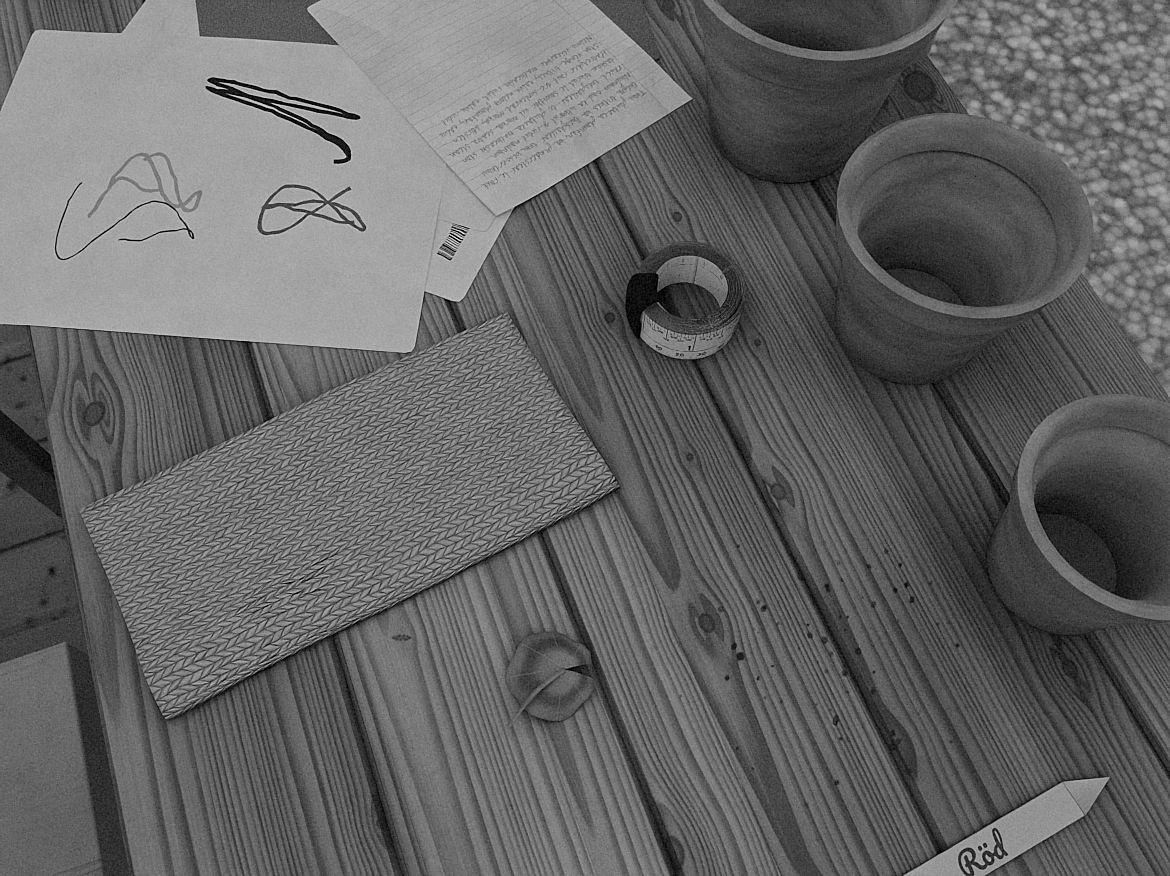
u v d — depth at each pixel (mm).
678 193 612
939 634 500
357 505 525
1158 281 1547
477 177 615
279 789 473
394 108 638
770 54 502
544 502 524
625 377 561
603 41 659
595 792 471
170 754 480
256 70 652
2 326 1540
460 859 460
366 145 627
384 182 616
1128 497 486
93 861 927
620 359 565
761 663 495
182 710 484
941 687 489
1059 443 461
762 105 550
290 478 530
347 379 562
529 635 496
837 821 465
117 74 653
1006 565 480
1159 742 478
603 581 513
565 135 630
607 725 484
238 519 522
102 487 537
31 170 623
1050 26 1764
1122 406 450
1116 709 484
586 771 475
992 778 472
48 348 572
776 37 625
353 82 647
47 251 598
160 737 484
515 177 616
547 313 578
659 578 513
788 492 532
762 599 508
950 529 522
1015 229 519
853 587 510
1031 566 452
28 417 1476
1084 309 576
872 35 592
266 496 526
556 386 559
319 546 516
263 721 486
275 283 588
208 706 489
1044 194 501
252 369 567
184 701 483
